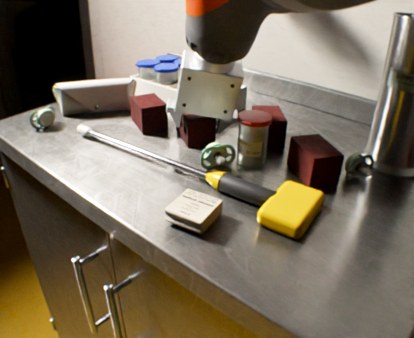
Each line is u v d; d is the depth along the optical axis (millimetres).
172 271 427
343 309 348
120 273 567
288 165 585
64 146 645
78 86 736
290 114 780
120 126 719
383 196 517
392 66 517
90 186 535
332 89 777
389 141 555
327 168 519
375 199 511
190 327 484
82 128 664
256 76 880
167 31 1117
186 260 409
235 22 461
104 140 640
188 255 416
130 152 626
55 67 4497
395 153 556
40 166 587
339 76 818
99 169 577
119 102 771
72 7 4561
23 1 2312
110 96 755
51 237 734
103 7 1276
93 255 590
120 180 550
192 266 401
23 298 1441
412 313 338
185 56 561
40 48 4443
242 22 463
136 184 541
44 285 942
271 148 641
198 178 557
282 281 382
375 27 721
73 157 610
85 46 1434
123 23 1237
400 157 555
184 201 465
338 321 335
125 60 1304
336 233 448
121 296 602
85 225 587
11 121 744
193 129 628
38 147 641
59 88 729
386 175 568
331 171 524
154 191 526
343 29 769
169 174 566
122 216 476
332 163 517
